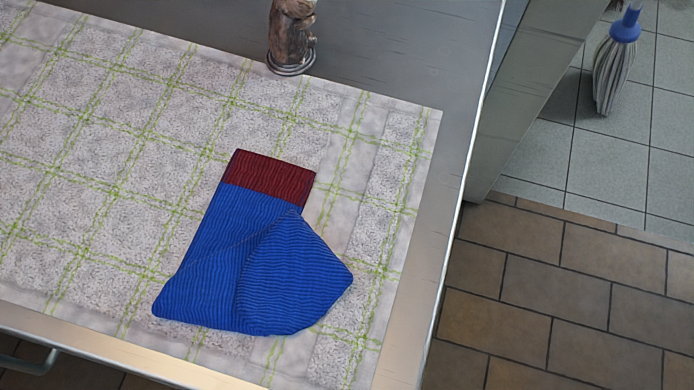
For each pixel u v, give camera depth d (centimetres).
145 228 37.8
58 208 38.3
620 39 128.5
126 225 37.9
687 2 164.7
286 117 41.9
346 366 34.3
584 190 136.9
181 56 44.1
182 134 41.1
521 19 79.9
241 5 47.1
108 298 35.7
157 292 36.0
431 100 43.5
